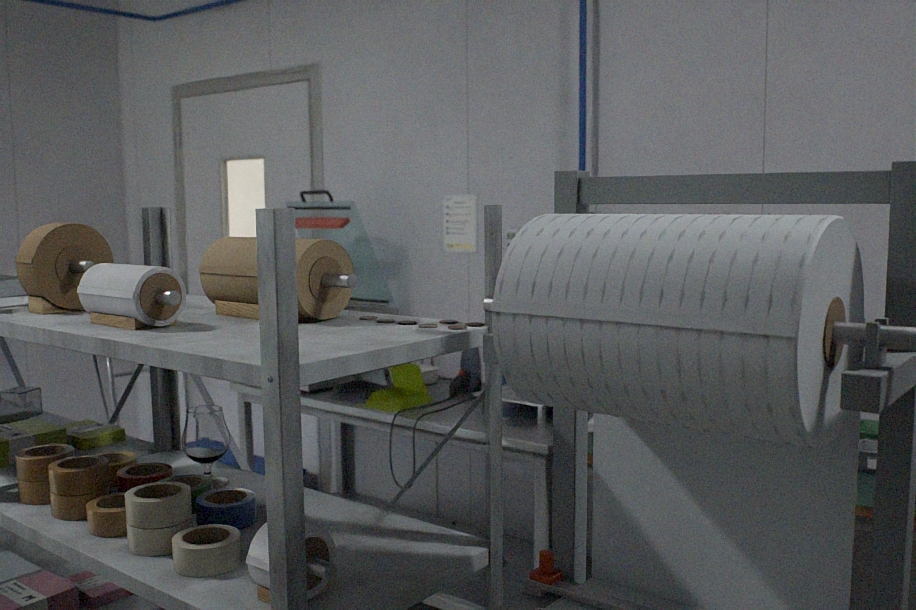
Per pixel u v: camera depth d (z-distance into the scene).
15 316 1.648
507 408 3.023
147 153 4.743
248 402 3.490
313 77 3.878
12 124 4.395
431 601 2.943
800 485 1.148
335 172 3.856
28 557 2.464
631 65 2.932
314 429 4.112
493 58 3.276
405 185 3.610
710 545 1.236
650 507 1.290
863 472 2.269
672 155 2.875
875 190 1.047
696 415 0.992
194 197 4.512
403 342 1.303
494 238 1.442
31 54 4.443
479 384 3.299
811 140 2.596
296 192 4.023
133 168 4.842
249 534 1.568
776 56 2.634
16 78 4.393
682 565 1.266
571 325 1.036
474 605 2.830
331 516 1.657
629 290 0.993
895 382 0.946
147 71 4.669
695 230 0.997
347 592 1.331
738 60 2.707
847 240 0.993
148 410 4.994
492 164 3.328
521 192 3.259
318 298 1.516
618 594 1.304
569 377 1.065
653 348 0.974
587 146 3.068
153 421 2.115
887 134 2.464
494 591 1.514
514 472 3.411
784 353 0.882
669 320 0.956
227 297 1.613
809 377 0.916
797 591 1.164
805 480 1.143
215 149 4.364
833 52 2.531
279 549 1.141
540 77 3.158
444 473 3.638
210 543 1.475
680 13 2.807
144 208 2.057
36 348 4.575
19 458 1.718
